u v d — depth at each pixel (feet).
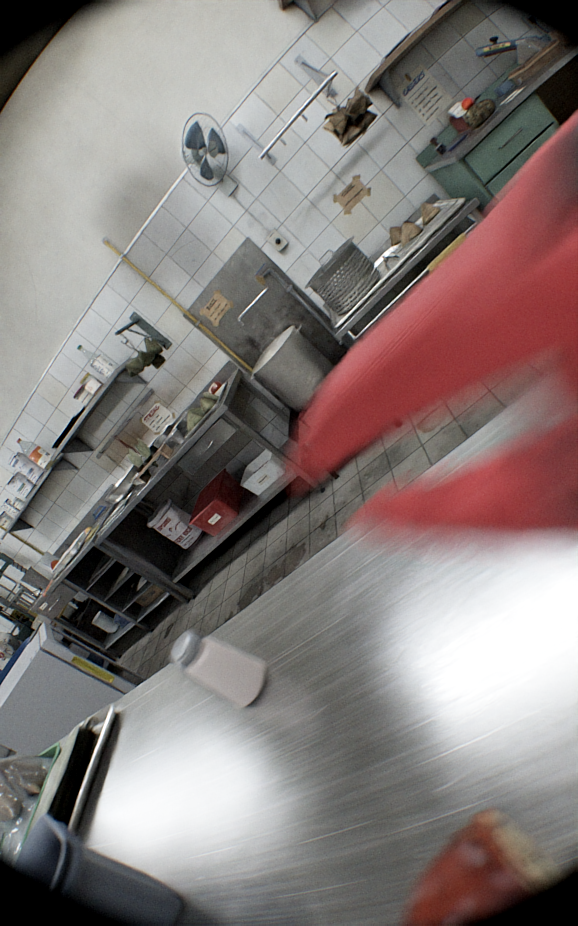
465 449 1.632
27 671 5.393
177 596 10.338
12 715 5.180
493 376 0.186
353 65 6.722
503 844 0.633
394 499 0.331
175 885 1.232
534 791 0.751
